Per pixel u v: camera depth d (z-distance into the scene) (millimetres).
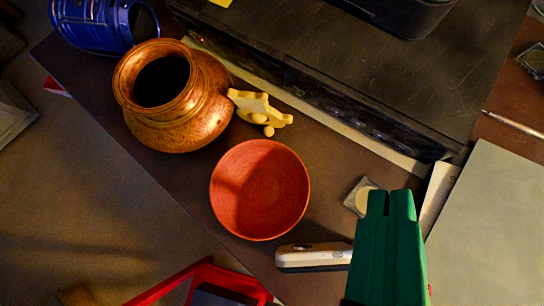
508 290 240
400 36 272
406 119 250
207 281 1067
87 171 1403
